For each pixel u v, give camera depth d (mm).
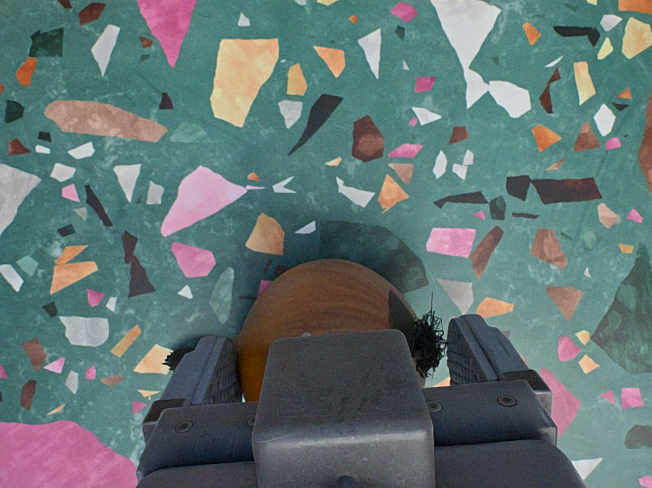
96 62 246
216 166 247
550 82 252
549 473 100
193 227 247
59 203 245
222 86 247
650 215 253
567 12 252
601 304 252
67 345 245
